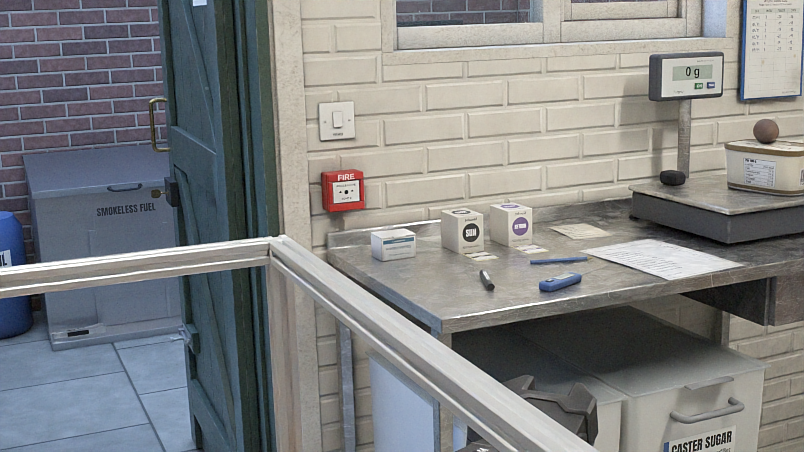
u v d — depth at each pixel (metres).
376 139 2.340
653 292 1.969
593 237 2.371
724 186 2.457
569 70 2.520
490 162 2.477
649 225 2.481
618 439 2.052
